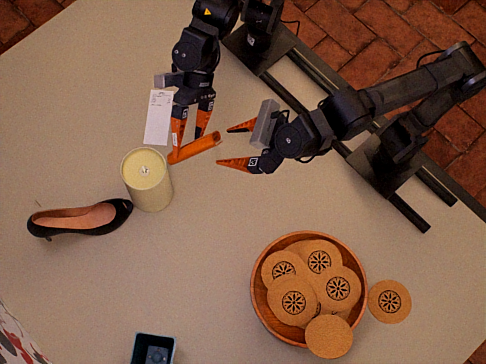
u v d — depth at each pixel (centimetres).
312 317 142.6
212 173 157.8
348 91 106.7
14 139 160.4
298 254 145.5
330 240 145.4
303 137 104.6
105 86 165.6
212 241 152.0
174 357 142.9
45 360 138.4
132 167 142.1
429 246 152.0
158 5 174.0
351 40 252.5
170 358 140.8
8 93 164.7
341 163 158.9
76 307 146.5
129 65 167.7
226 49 169.6
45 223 143.0
